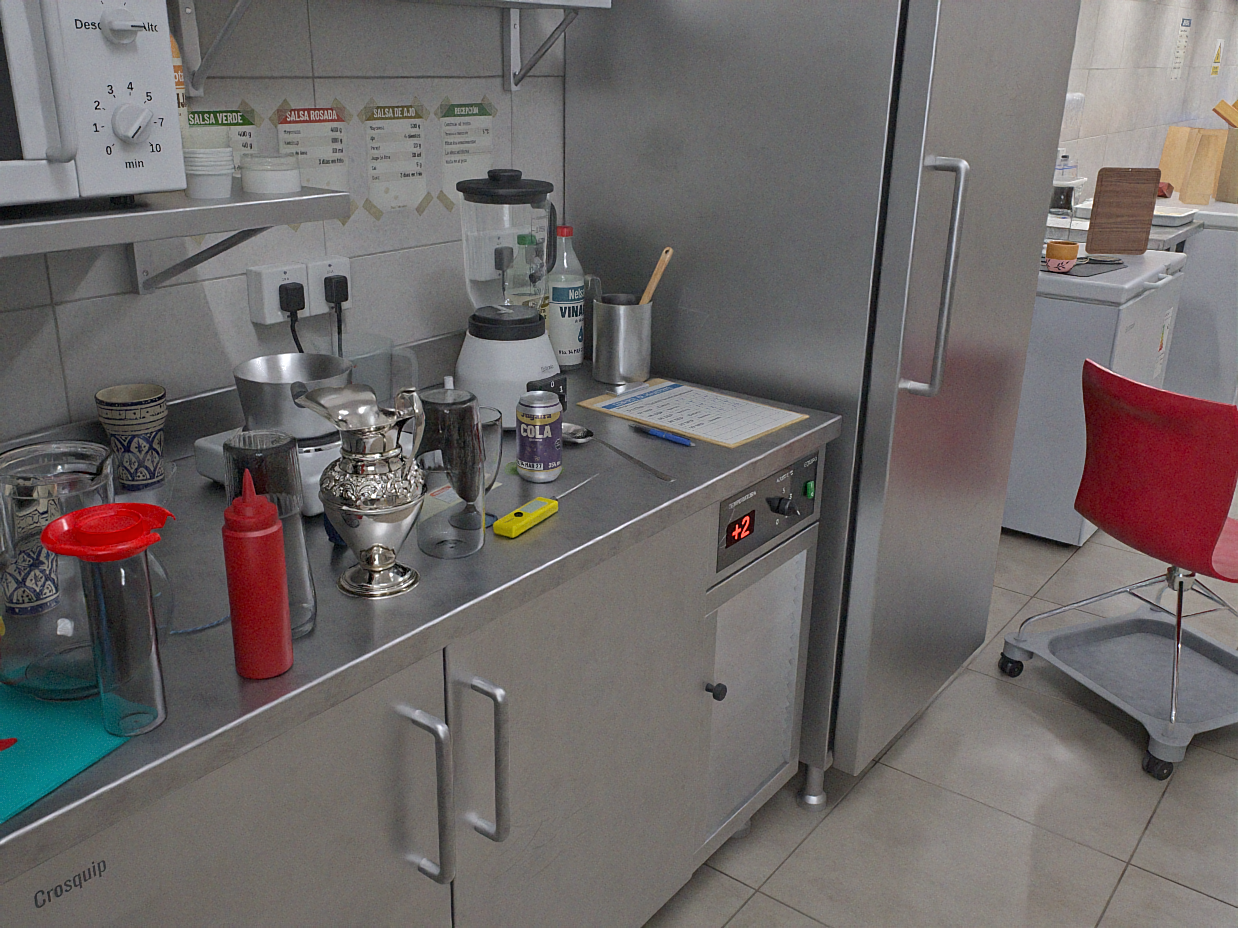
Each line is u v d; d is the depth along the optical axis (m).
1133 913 2.094
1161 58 5.700
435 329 2.087
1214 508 2.373
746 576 1.864
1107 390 2.499
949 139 1.884
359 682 1.162
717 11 1.967
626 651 1.602
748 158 2.003
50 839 0.921
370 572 1.293
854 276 1.939
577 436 1.813
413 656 1.218
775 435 1.856
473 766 1.376
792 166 1.956
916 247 1.875
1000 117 2.046
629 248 2.210
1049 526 3.603
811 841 2.257
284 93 1.725
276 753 1.117
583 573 1.473
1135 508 2.511
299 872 1.179
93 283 1.553
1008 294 2.303
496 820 1.375
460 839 1.388
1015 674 2.864
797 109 1.924
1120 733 2.645
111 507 1.006
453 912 1.416
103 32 1.101
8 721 1.033
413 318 2.037
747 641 1.950
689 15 2.001
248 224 1.261
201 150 1.247
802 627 2.093
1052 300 3.417
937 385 1.953
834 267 1.957
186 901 1.069
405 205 1.961
